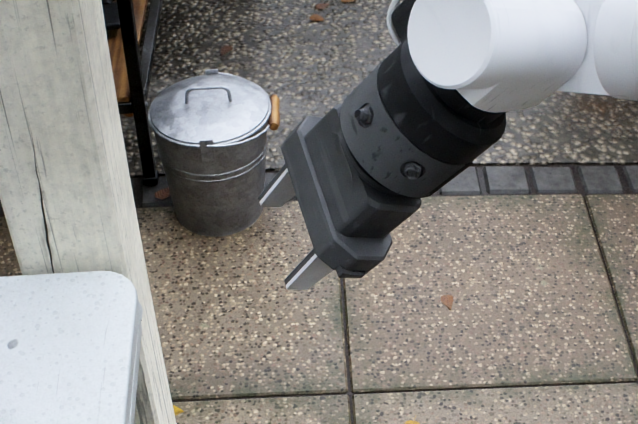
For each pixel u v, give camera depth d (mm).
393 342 1856
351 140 678
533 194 2131
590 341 1877
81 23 725
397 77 642
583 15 631
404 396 1783
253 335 1854
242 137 1825
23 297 873
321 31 2474
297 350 1836
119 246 894
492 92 613
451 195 2118
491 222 2062
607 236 2053
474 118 649
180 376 1790
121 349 840
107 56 831
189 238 2002
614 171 2184
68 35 726
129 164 2138
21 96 762
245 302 1902
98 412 800
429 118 639
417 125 645
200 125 1822
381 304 1912
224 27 2476
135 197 2082
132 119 2235
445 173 683
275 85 2326
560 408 1780
